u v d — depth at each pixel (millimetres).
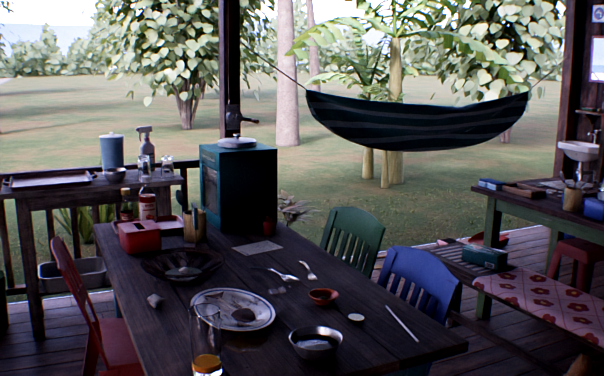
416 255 1738
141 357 1182
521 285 2356
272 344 1254
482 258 2576
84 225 4147
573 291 2258
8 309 3046
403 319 1381
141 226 1947
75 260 3007
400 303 1477
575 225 2409
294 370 1144
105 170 2783
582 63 4402
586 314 2053
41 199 2613
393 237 4503
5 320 2790
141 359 1178
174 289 1558
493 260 2530
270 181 2159
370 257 2069
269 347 1240
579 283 2792
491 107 4083
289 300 1495
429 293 1639
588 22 4291
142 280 1615
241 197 2116
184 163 3260
